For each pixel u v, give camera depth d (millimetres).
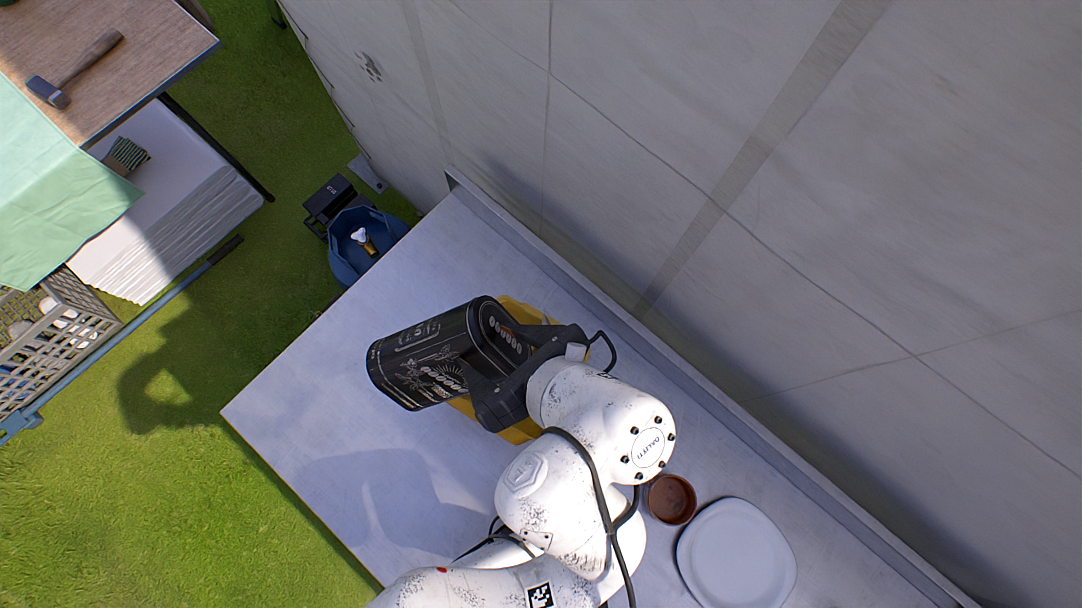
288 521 1867
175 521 1863
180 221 1927
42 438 1934
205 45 1492
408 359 720
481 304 691
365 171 2234
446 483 1053
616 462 412
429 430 1080
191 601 1797
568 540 401
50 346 1962
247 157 2249
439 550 1020
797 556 1025
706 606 979
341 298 1153
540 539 399
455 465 1062
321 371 1110
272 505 1880
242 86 2345
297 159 2251
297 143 2272
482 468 1061
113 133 1936
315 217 2081
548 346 574
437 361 704
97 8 1521
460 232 1198
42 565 1822
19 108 1429
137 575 1816
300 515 1873
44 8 1519
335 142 2275
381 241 1760
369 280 1165
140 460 1917
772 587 1000
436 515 1037
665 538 1030
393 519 1034
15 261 1473
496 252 1186
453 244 1190
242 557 1834
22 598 1795
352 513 1036
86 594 1799
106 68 1468
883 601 1006
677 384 1104
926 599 1007
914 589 1012
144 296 2043
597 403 434
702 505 1047
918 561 933
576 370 488
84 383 1988
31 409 1901
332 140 2278
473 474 1058
